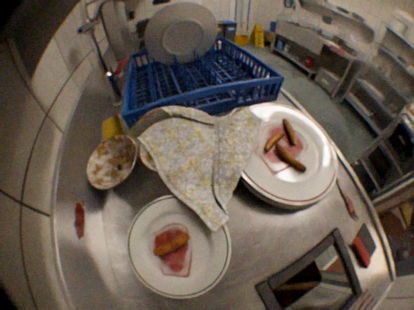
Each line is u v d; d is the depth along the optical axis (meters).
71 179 0.214
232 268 0.246
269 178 0.314
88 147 0.313
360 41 1.325
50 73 0.167
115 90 0.439
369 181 1.269
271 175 0.322
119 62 0.740
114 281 0.202
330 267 0.850
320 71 2.069
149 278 0.198
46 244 0.101
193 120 0.372
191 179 0.305
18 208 0.070
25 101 0.101
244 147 0.329
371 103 1.711
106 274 0.193
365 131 1.728
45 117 0.167
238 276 0.237
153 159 0.338
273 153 0.352
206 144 0.326
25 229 0.070
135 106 0.449
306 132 0.394
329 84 2.018
